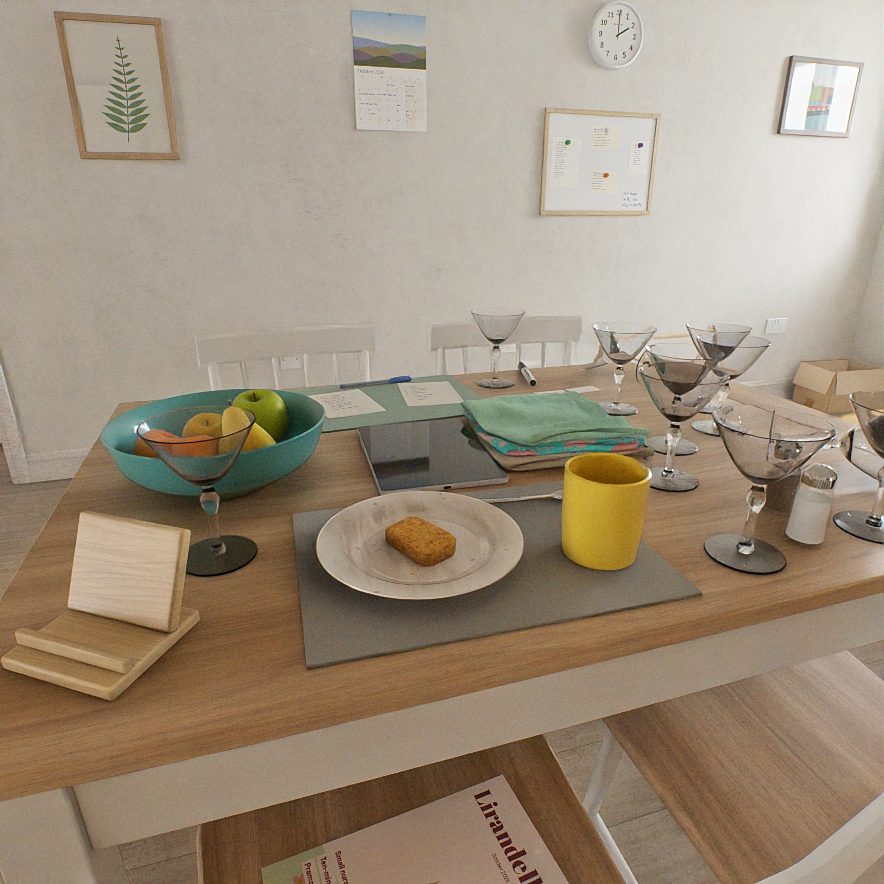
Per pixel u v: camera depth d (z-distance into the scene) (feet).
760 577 1.910
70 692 1.457
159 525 1.634
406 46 7.909
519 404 3.271
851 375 10.859
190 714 1.395
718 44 9.169
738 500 2.415
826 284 11.415
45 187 7.293
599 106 8.961
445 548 1.937
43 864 1.387
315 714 1.420
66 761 1.274
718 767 2.367
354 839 2.084
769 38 9.377
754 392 3.830
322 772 1.576
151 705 1.420
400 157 8.387
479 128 8.565
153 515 2.305
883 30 9.917
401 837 2.090
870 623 2.095
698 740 2.490
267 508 2.359
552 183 9.125
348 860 2.015
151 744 1.318
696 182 9.866
